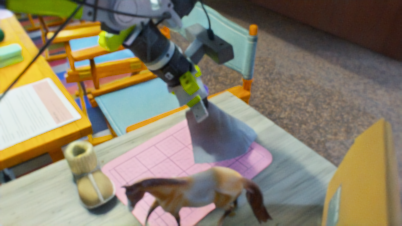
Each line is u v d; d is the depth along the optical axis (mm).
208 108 644
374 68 2451
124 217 572
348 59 2563
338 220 425
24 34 1137
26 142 697
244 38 989
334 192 495
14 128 730
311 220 566
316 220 566
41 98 823
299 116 1990
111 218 571
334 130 1886
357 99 2132
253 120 785
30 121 750
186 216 570
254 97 2150
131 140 730
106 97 1382
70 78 1519
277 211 581
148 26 485
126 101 1372
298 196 607
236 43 1026
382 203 348
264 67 2467
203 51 561
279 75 2374
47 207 589
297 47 2731
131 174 647
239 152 680
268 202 596
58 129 731
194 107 537
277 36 2905
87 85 2277
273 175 647
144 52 502
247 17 3263
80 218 571
